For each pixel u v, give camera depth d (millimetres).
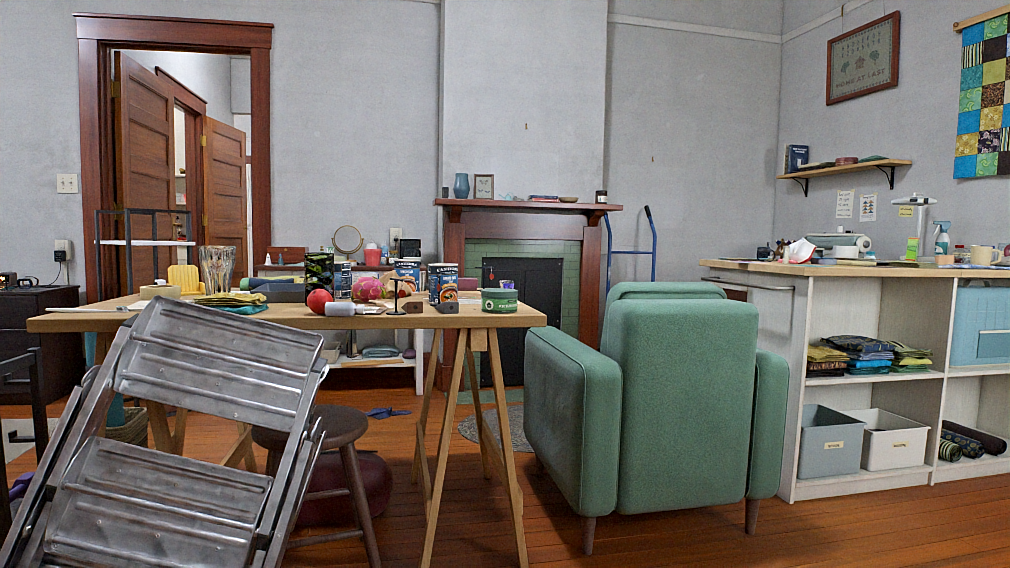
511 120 3211
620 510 1542
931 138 2755
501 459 1696
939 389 2002
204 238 5060
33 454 2144
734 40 3792
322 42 3250
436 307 1432
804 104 3665
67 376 2963
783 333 1937
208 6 3100
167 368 1152
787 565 1523
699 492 1571
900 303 2174
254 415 1155
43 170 3008
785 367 1591
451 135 3150
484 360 3338
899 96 2937
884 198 3050
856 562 1531
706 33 3736
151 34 3036
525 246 3297
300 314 1296
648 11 3643
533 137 3248
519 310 1451
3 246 3003
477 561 1536
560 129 3277
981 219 2506
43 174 3010
